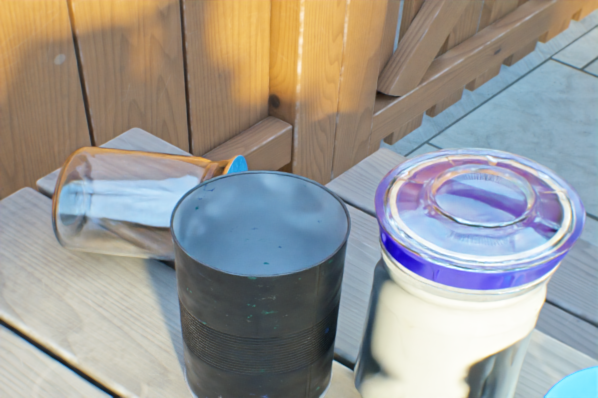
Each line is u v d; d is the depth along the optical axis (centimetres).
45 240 91.1
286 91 155.1
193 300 68.5
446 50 191.9
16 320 84.7
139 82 133.5
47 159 129.5
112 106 132.5
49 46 118.1
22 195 95.0
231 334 69.1
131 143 100.5
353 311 86.2
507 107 218.9
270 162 161.0
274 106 159.2
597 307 125.7
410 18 175.1
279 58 151.0
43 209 93.8
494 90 223.0
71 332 83.9
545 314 124.7
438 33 177.7
